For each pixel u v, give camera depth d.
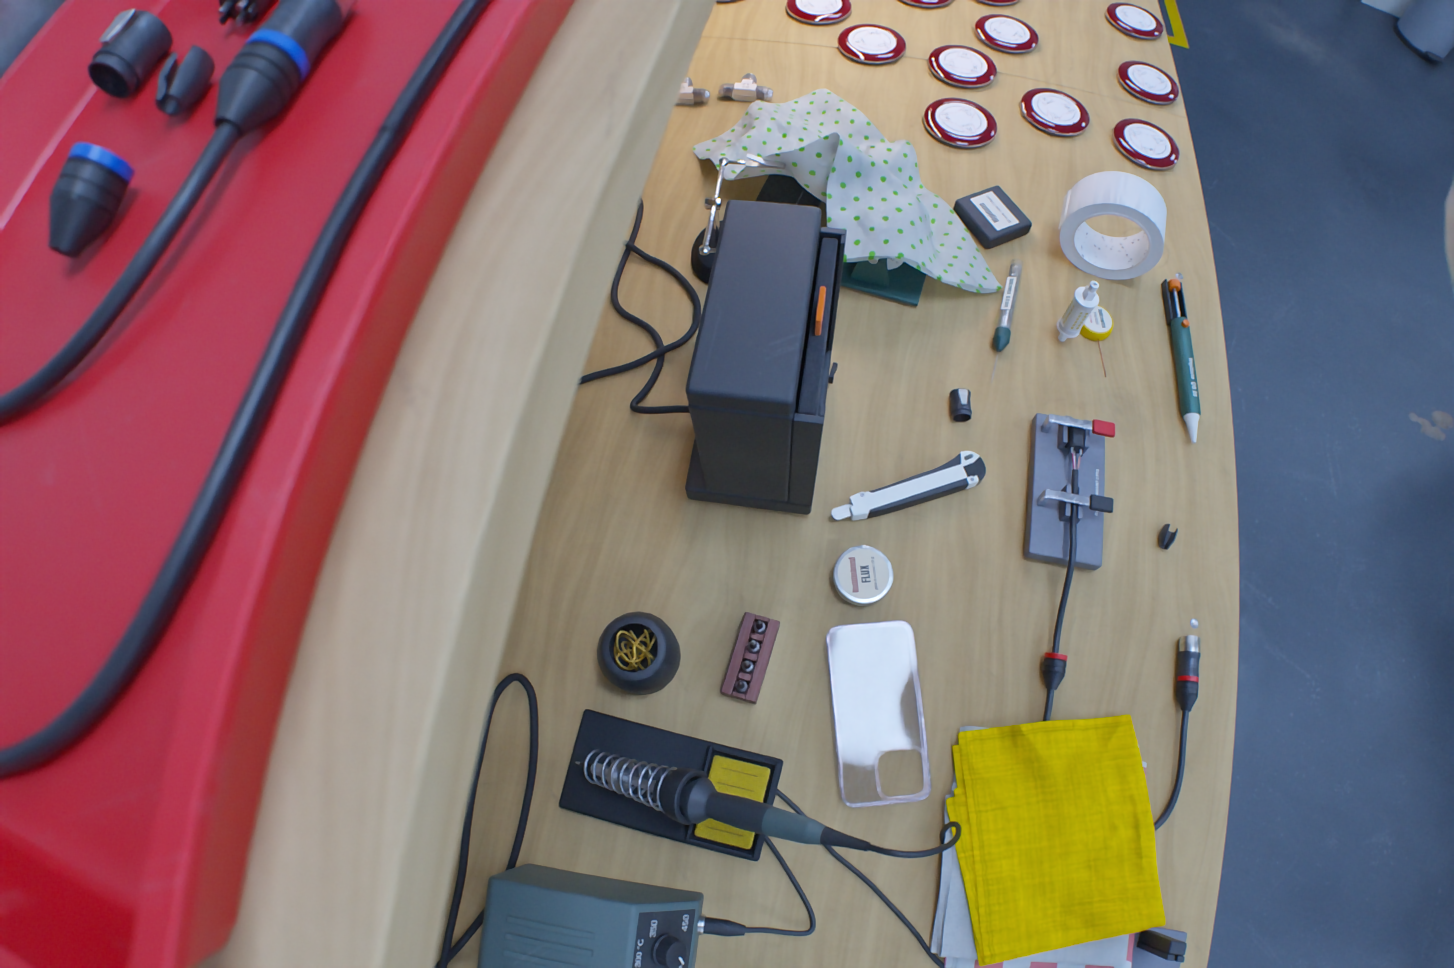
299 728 0.119
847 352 0.673
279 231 0.148
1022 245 0.700
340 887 0.111
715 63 0.801
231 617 0.093
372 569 0.126
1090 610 0.595
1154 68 0.764
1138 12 0.801
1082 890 0.521
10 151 0.161
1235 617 0.584
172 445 0.133
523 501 0.143
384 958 0.108
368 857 0.112
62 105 0.173
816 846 0.558
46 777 0.115
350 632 0.123
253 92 0.146
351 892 0.111
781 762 0.566
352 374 0.119
